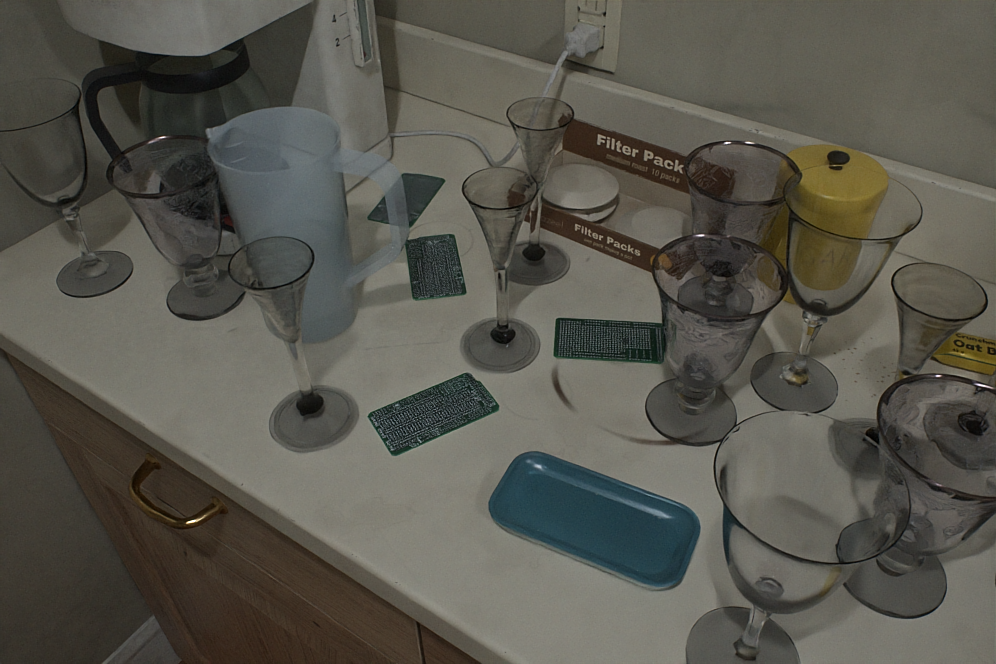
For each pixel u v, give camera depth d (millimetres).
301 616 866
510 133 1062
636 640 567
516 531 615
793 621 576
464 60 1051
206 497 818
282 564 803
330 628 833
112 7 712
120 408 731
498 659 570
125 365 766
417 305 822
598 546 614
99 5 719
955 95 787
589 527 626
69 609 1249
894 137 841
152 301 832
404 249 888
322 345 782
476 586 598
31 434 1079
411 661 752
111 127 1010
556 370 755
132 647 1385
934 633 568
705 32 891
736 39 876
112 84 795
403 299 829
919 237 847
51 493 1141
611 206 917
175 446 702
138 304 829
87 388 750
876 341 777
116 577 1307
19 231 962
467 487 662
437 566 611
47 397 939
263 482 668
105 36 741
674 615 580
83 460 1008
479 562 613
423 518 641
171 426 712
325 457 685
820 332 787
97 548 1250
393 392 737
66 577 1220
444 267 862
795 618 577
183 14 698
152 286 849
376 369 758
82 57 947
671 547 613
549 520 631
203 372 759
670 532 622
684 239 647
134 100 1022
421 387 741
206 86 797
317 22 838
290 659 995
